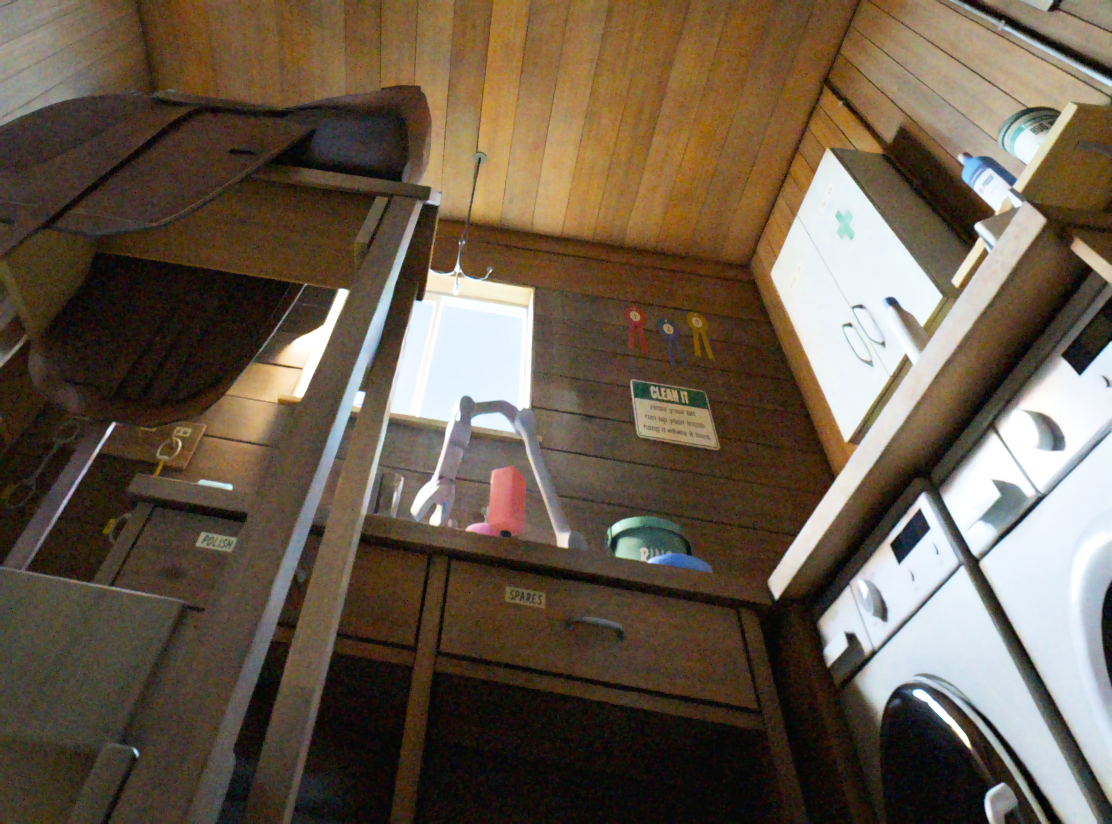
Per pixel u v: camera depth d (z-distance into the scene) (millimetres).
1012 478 837
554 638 1198
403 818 972
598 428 2098
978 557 879
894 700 928
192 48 2674
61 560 1605
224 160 690
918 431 968
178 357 749
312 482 381
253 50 2646
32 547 589
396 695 1324
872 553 1079
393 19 2503
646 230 2888
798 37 2356
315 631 514
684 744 1283
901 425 960
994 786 748
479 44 2516
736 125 2568
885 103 2024
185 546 1271
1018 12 1530
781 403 2263
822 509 1136
